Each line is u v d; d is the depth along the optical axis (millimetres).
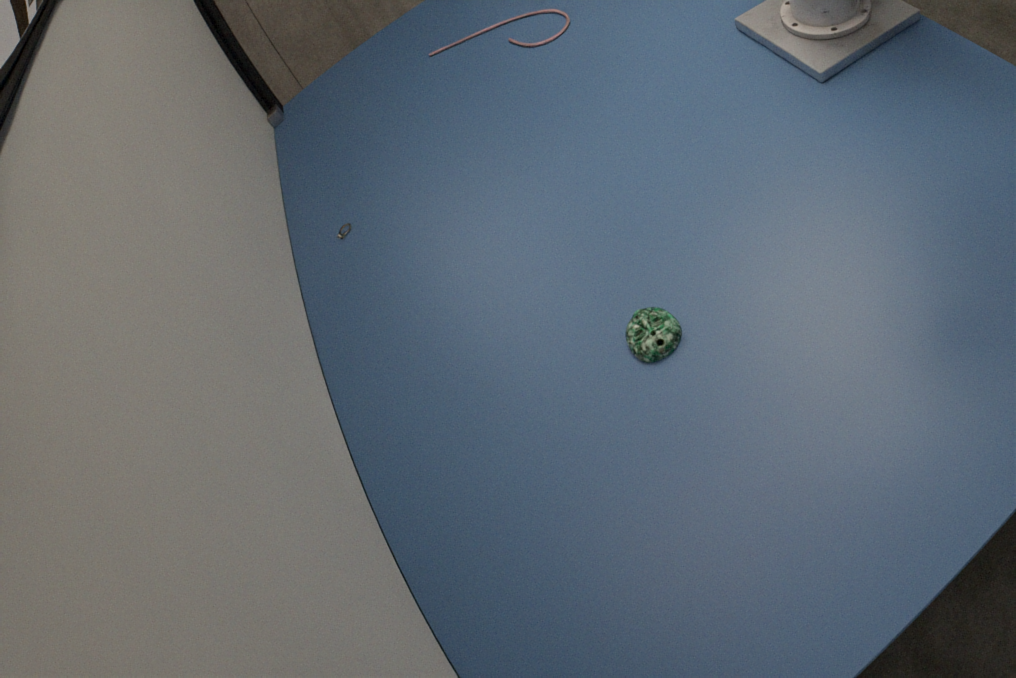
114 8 275
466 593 455
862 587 472
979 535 494
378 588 403
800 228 675
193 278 379
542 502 509
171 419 251
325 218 712
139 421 204
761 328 609
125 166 292
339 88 884
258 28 1301
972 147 733
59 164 142
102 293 203
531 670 422
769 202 696
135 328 244
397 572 453
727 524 503
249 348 436
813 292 630
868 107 775
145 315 267
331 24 1514
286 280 613
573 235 679
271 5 1303
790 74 815
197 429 282
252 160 677
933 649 1183
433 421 550
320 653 266
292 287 622
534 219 694
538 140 769
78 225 178
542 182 726
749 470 530
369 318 619
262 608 238
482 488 514
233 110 669
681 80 819
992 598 1240
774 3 880
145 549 140
